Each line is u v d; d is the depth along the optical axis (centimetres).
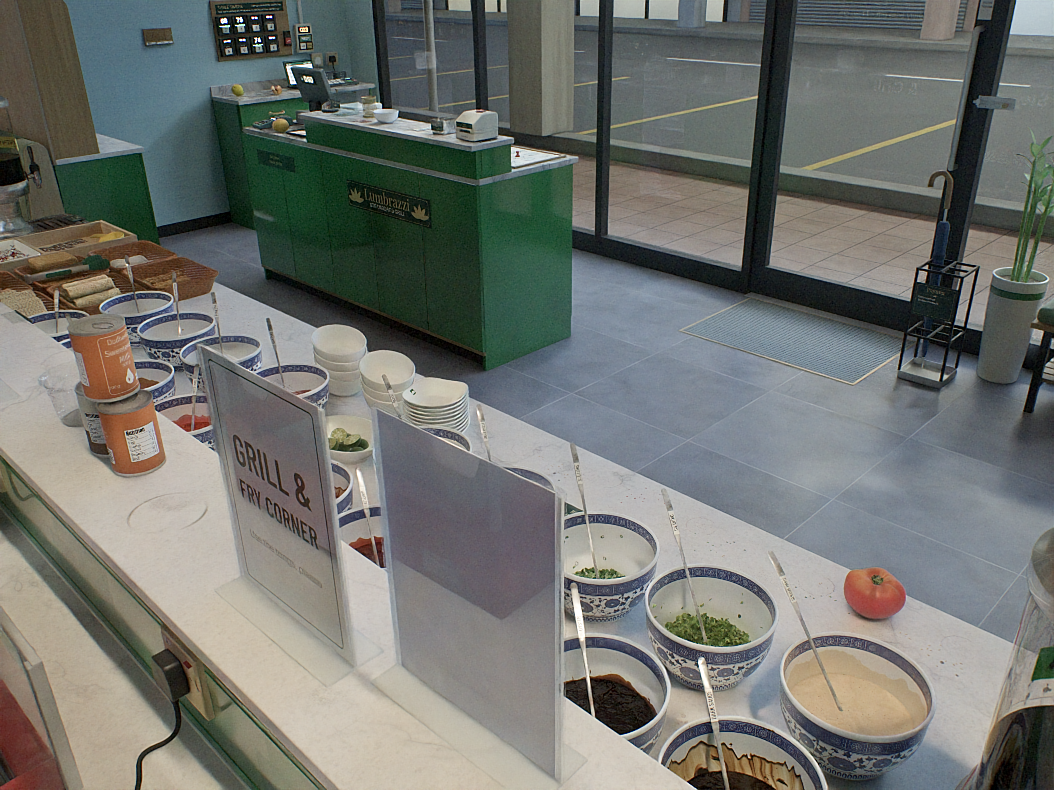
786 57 431.3
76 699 116.6
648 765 81.2
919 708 104.9
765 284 480.5
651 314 464.1
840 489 311.1
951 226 400.8
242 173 604.5
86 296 237.1
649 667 108.6
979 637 124.6
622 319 458.4
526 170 383.0
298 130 471.2
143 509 120.2
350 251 448.0
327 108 436.6
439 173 382.0
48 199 431.6
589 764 81.4
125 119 566.4
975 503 302.1
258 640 96.8
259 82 620.2
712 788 98.8
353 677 91.6
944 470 321.4
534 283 408.4
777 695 115.4
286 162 462.9
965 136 386.1
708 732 99.5
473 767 81.3
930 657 121.2
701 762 100.4
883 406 367.1
